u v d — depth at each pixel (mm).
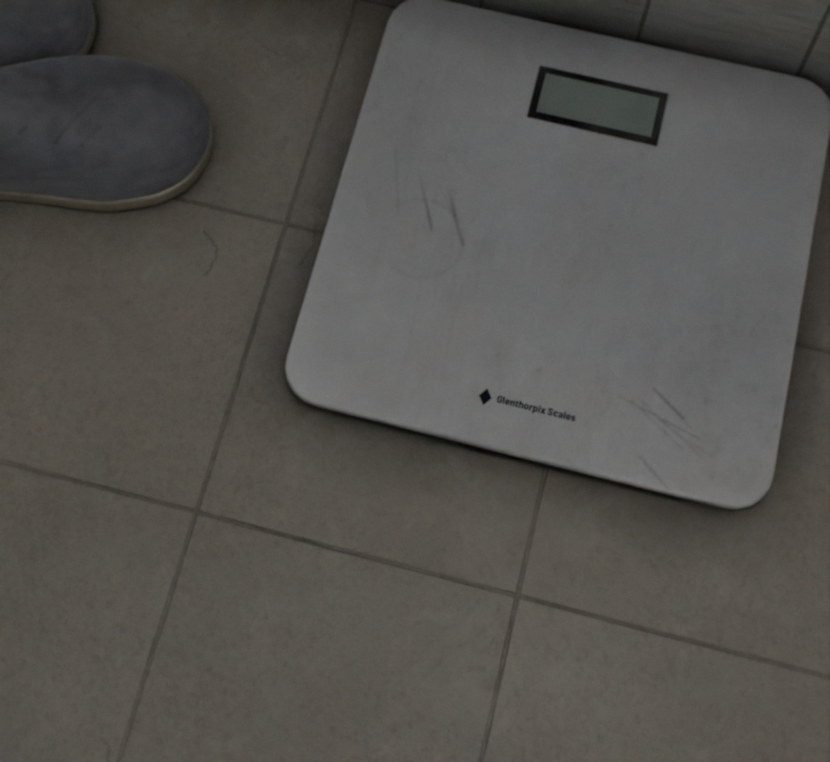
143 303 969
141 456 929
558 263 944
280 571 901
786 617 889
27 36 995
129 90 965
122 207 987
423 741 863
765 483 889
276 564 903
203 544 908
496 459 927
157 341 958
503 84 994
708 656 880
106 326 963
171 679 877
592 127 981
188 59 1039
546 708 869
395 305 934
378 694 873
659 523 911
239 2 1056
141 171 964
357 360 920
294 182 1001
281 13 1052
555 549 905
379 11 1053
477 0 1021
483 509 915
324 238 952
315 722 867
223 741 863
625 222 955
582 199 961
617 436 900
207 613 892
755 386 912
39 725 867
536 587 896
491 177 968
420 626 888
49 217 993
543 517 913
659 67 999
